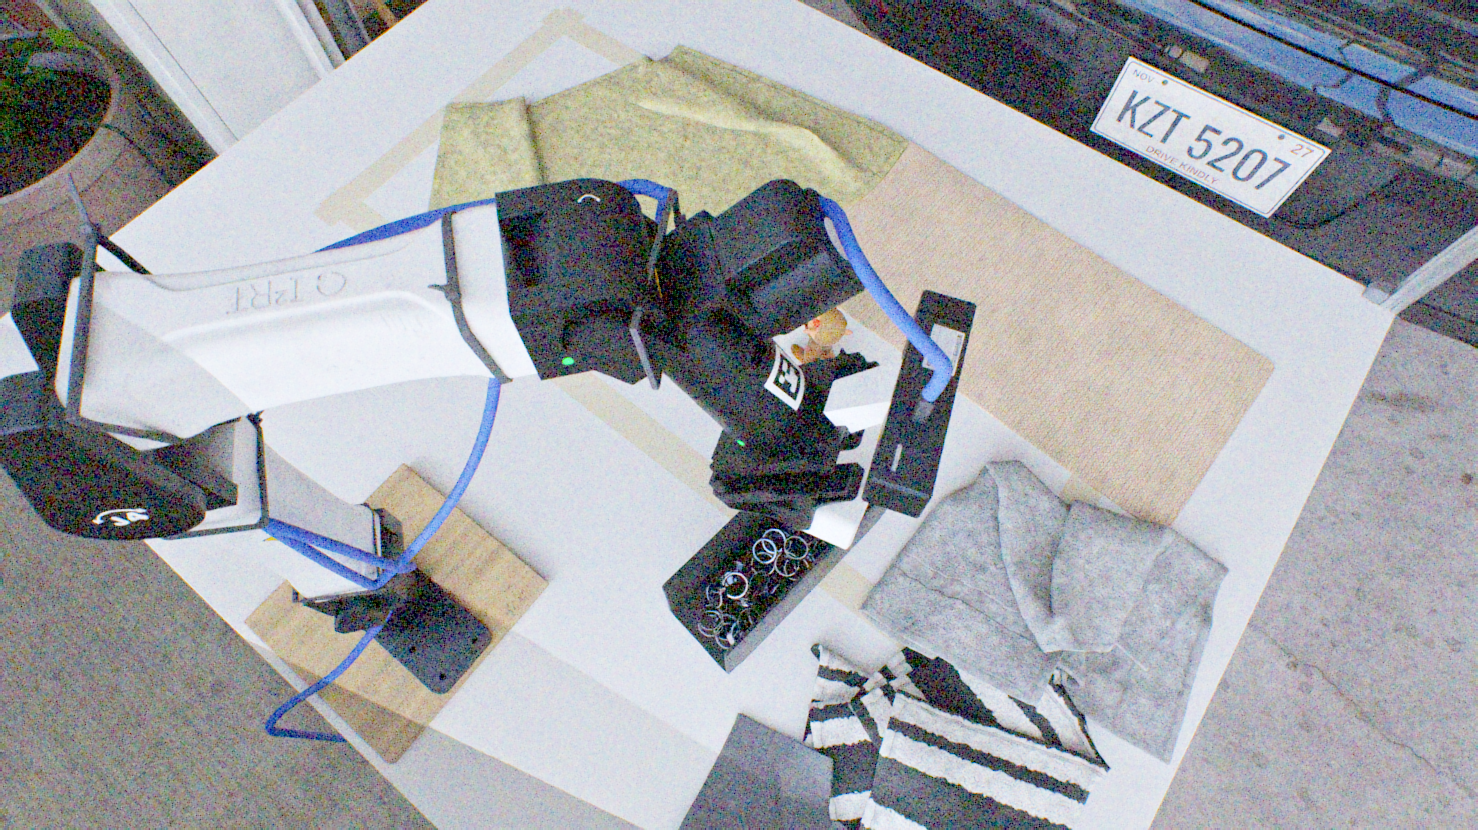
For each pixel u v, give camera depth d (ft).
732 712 2.301
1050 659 2.194
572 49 3.460
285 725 4.564
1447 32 3.102
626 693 2.325
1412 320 4.209
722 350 1.301
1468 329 3.993
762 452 1.464
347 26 4.770
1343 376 2.756
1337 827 4.313
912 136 3.236
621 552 2.505
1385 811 4.345
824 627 2.403
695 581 2.282
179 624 4.811
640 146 3.203
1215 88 3.653
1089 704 2.264
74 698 4.633
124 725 4.569
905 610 2.390
